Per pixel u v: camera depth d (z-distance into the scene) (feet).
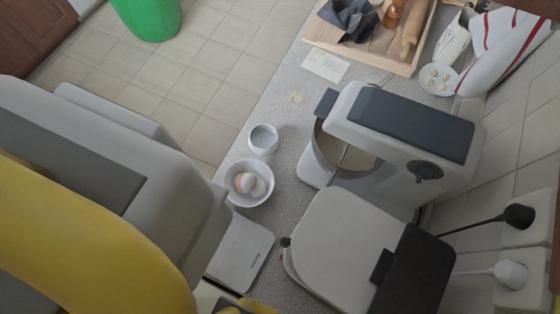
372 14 3.380
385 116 1.833
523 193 1.570
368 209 1.659
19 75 6.296
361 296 1.485
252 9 7.697
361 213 1.649
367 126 1.833
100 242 0.256
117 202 0.533
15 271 0.250
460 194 2.251
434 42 3.471
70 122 0.796
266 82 6.806
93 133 0.785
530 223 1.353
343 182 2.642
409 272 1.470
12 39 5.910
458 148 1.717
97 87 6.636
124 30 7.310
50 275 0.241
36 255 0.243
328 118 1.997
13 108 0.808
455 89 2.464
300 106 3.080
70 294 0.242
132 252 0.269
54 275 0.242
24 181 0.282
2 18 5.620
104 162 0.563
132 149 0.772
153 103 6.512
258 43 7.254
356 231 1.610
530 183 1.550
